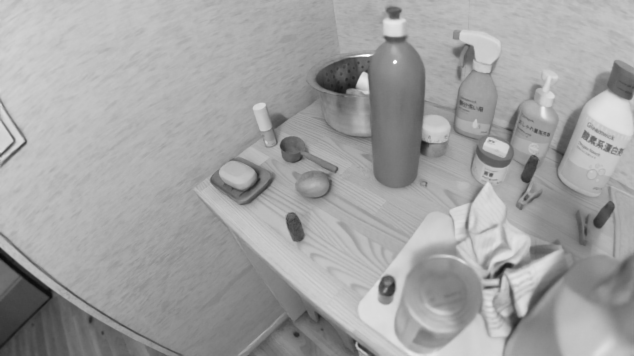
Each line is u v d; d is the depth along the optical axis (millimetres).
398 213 415
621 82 209
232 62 524
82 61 324
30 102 283
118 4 326
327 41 681
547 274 202
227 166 518
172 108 475
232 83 545
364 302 323
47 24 257
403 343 267
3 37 211
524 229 337
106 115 389
